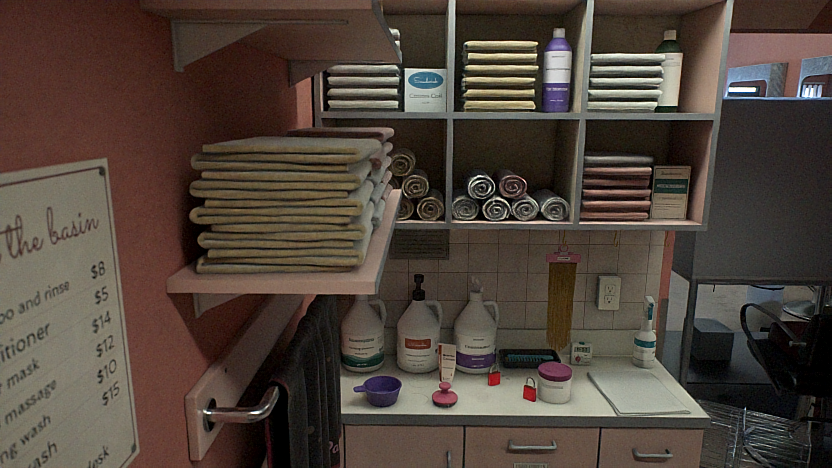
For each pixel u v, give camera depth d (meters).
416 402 1.804
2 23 0.452
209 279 0.741
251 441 1.119
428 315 1.994
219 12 0.691
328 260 0.758
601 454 1.777
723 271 3.191
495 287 2.107
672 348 3.869
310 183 0.736
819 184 3.072
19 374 0.469
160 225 0.726
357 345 1.976
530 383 1.932
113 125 0.615
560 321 1.857
